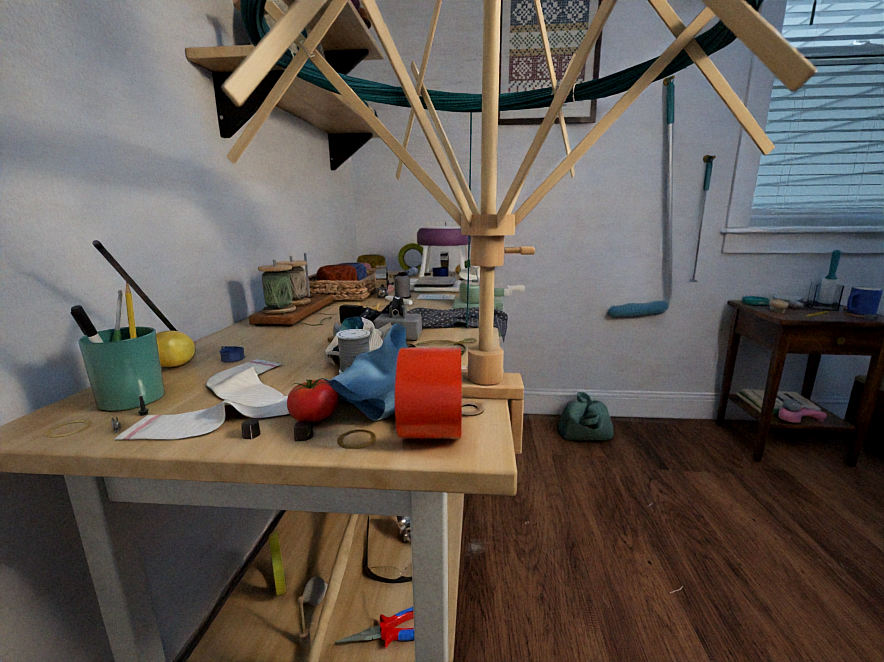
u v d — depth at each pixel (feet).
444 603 1.834
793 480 5.238
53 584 1.950
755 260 6.184
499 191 6.229
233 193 3.315
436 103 2.298
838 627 3.377
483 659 3.153
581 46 1.146
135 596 2.044
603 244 6.301
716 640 3.281
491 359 1.801
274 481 1.395
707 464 5.585
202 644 2.707
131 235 2.356
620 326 6.595
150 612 2.140
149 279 2.488
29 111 1.818
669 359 6.666
